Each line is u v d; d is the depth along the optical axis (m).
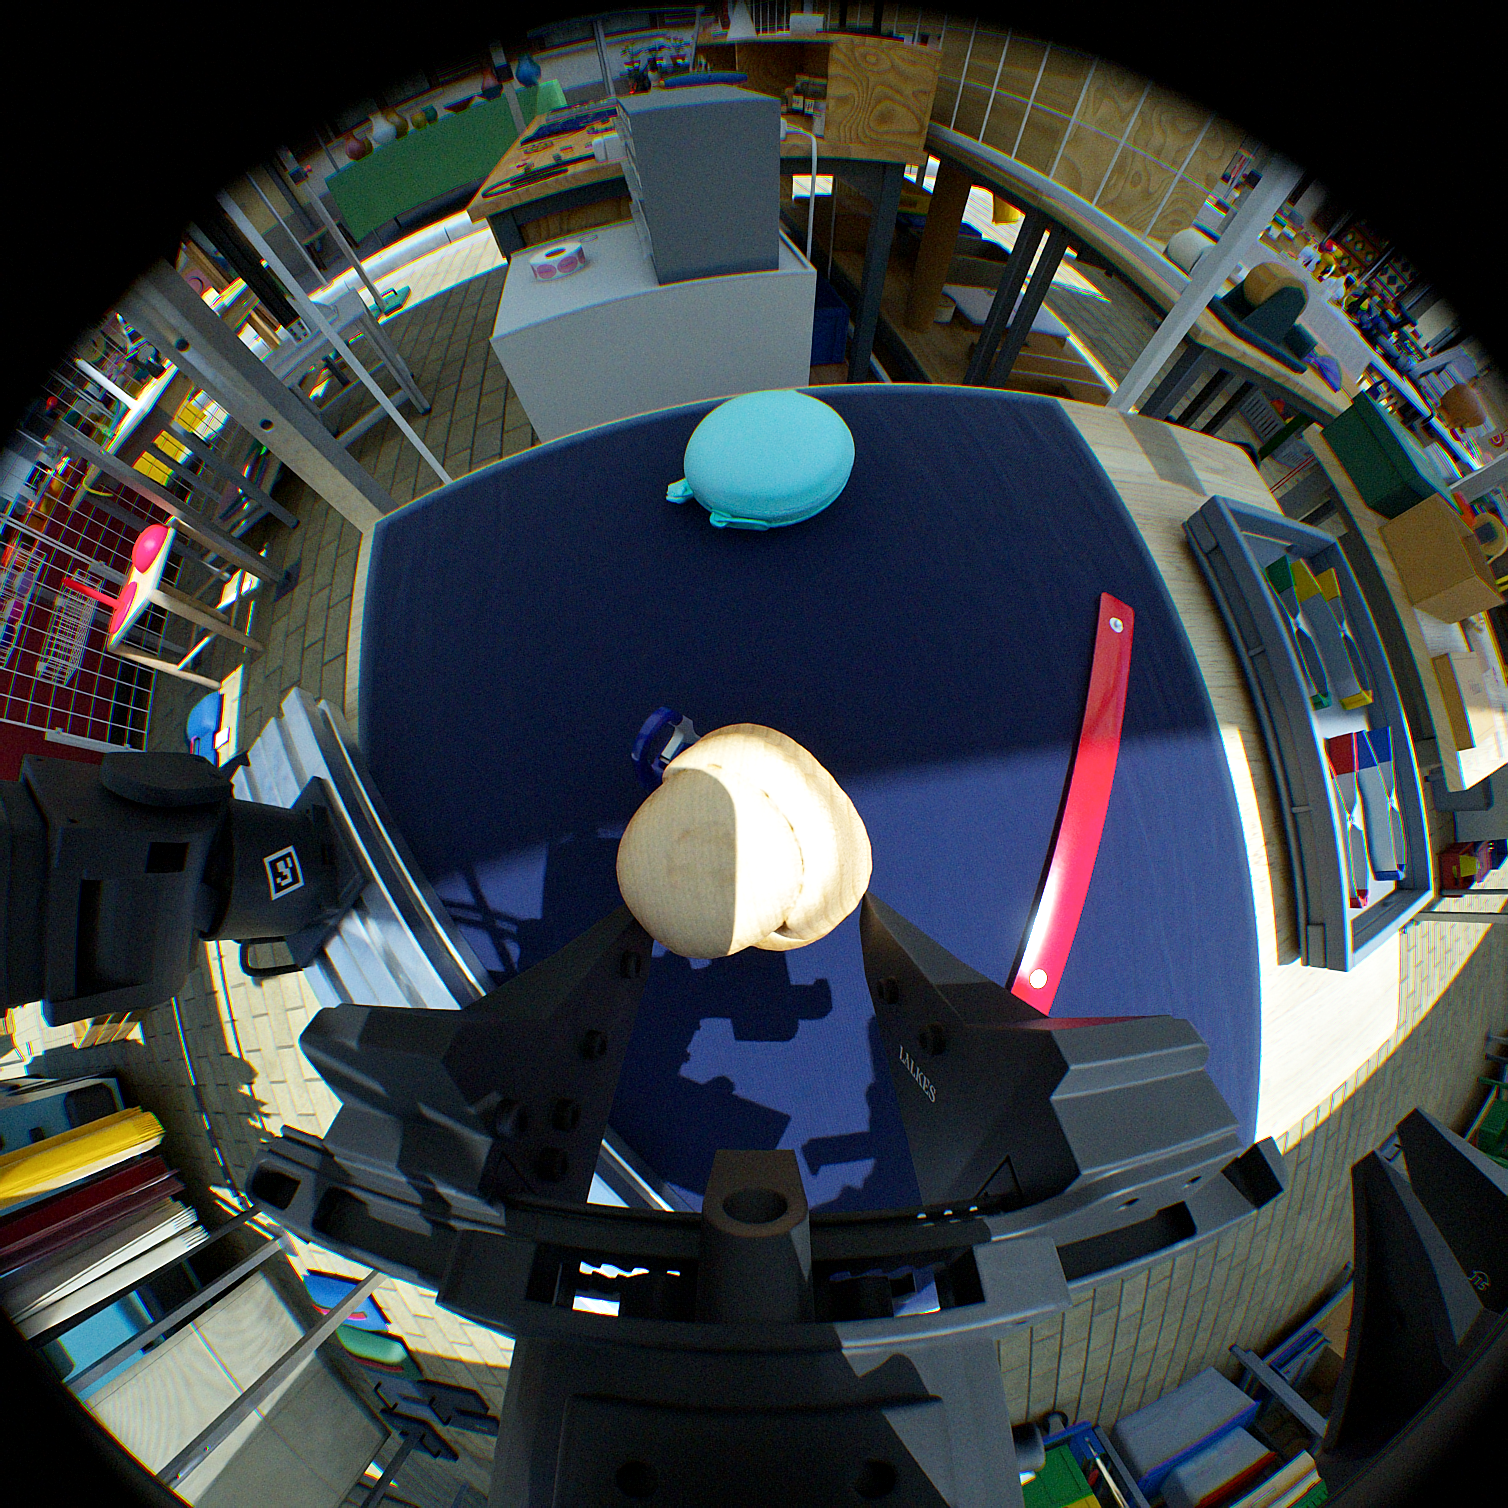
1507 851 0.788
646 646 0.226
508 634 0.225
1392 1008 0.227
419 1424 0.852
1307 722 0.182
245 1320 0.585
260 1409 0.421
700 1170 0.222
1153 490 0.231
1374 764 0.192
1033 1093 0.055
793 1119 0.223
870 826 0.225
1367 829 0.213
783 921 0.091
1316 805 0.189
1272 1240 0.920
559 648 0.225
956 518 0.228
